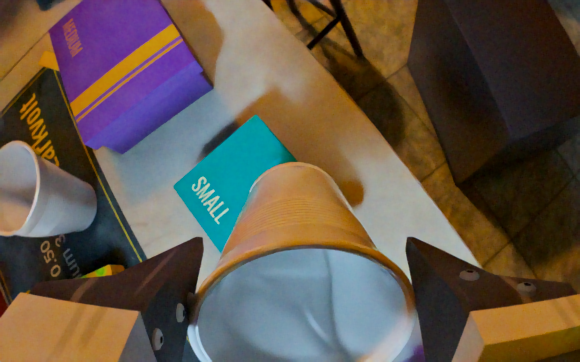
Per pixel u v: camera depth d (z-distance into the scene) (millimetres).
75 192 322
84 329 77
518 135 678
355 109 330
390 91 1279
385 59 1306
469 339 79
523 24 721
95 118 310
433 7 848
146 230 343
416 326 283
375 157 319
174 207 343
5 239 376
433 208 301
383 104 1274
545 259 1060
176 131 358
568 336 71
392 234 303
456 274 104
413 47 1138
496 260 1097
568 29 1193
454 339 88
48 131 392
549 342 71
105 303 90
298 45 354
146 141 362
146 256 338
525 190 1121
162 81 304
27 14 453
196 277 136
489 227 1124
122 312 84
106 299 91
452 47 834
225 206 282
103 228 352
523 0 731
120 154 365
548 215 1087
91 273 321
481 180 1160
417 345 280
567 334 70
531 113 681
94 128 308
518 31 720
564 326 70
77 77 326
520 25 721
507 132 693
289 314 171
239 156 288
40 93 408
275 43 359
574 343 72
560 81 679
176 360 107
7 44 448
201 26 379
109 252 346
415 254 130
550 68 689
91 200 349
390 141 1244
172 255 125
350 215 157
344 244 114
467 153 979
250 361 149
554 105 673
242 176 285
